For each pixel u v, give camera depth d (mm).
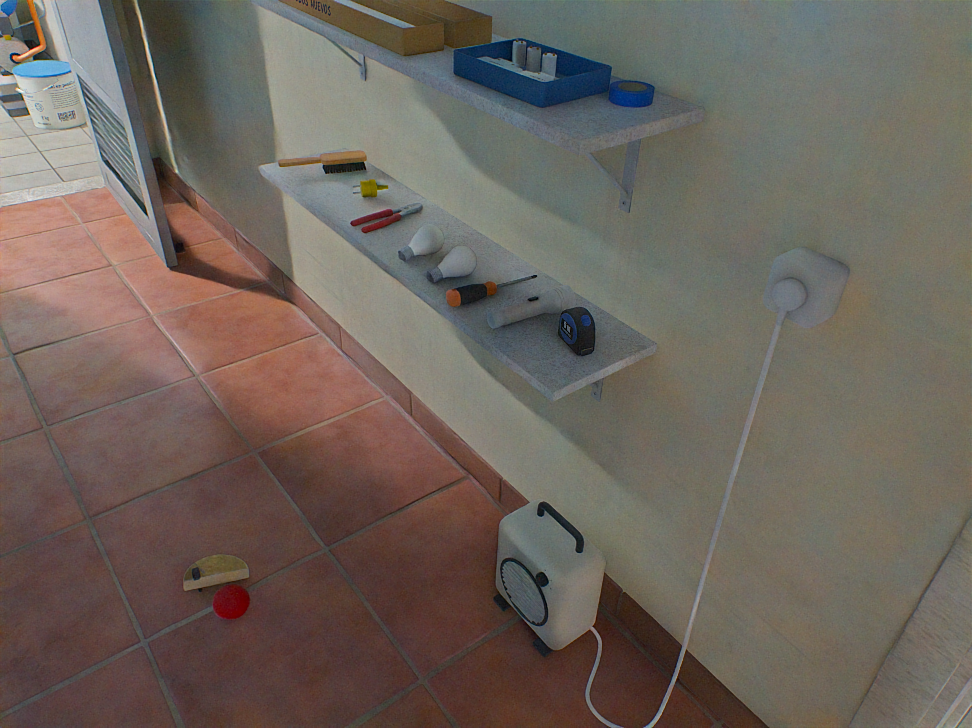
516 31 1329
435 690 1554
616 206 1277
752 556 1304
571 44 1236
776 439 1174
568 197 1366
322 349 2503
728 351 1190
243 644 1625
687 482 1372
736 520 1305
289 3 1484
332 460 2083
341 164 1859
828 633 1228
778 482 1201
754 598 1337
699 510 1372
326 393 2318
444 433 2093
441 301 1395
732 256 1122
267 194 2582
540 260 1495
